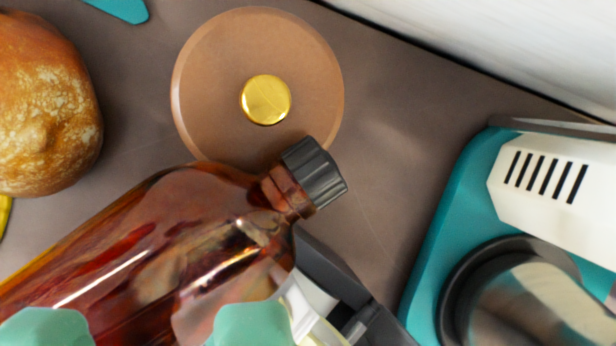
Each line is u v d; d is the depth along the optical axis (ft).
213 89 0.747
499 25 0.804
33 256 1.004
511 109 1.131
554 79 1.013
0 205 0.970
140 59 0.969
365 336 0.920
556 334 0.901
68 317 0.334
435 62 1.078
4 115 0.754
